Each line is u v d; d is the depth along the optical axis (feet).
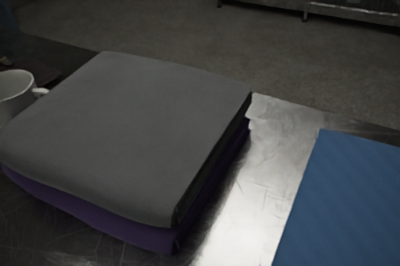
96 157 1.194
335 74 7.088
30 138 1.288
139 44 8.357
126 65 1.641
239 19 9.089
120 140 1.256
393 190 1.162
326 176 1.220
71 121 1.347
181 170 1.156
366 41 7.987
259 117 1.738
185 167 1.167
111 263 1.211
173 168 1.160
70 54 2.278
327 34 8.304
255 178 1.457
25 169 1.226
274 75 7.159
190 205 1.235
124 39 8.573
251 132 1.662
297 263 0.993
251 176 1.466
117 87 1.503
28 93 1.585
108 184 1.111
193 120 1.335
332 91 6.682
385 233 1.048
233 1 9.936
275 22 8.875
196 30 8.749
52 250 1.258
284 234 1.068
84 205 1.244
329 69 7.228
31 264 1.222
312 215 1.108
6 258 1.243
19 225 1.341
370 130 1.636
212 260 1.203
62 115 1.381
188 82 1.514
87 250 1.251
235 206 1.360
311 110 1.760
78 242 1.276
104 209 1.216
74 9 10.022
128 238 1.186
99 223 1.218
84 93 1.483
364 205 1.124
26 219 1.359
